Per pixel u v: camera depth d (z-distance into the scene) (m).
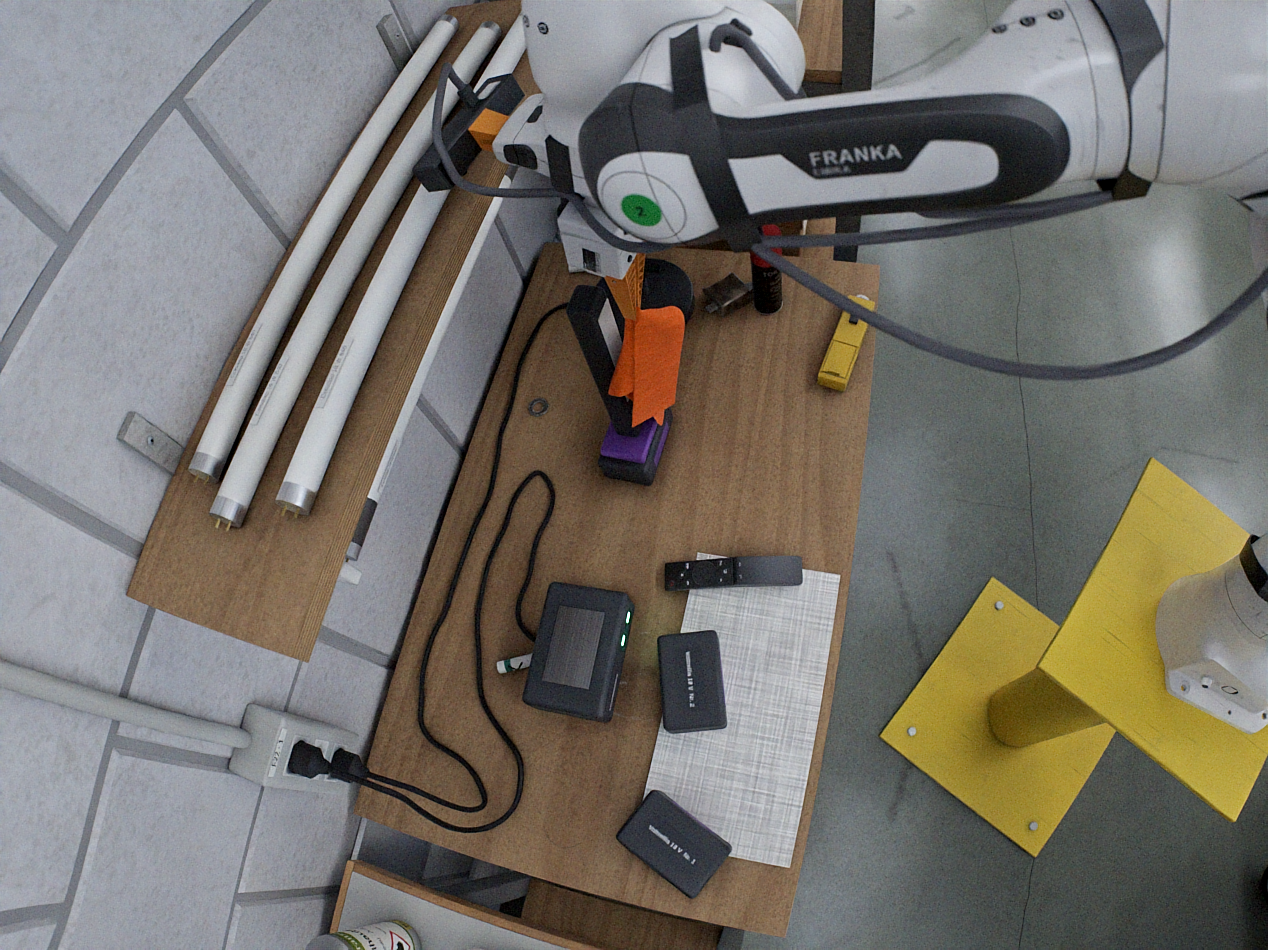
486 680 0.872
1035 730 1.164
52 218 0.386
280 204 0.607
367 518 0.703
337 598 0.789
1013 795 1.309
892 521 1.625
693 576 0.862
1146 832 1.205
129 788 0.502
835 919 1.290
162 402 0.518
